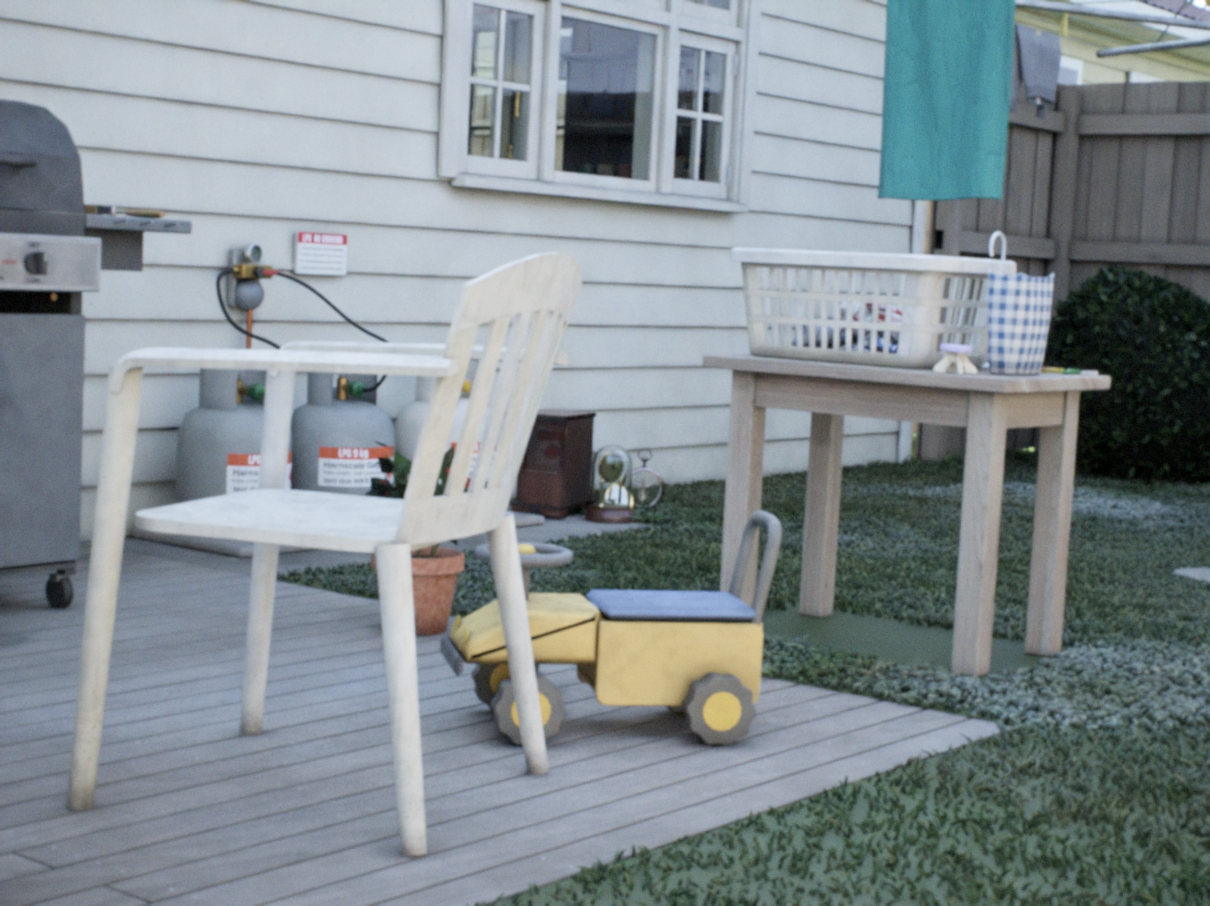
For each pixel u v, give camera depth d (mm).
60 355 4258
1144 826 2979
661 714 3621
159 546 5333
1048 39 6476
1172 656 4400
